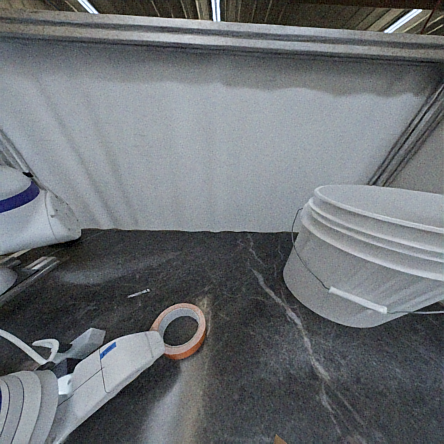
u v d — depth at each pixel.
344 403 0.243
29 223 0.291
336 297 0.315
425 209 0.351
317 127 0.473
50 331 0.322
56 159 0.519
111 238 0.652
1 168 0.257
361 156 0.529
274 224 0.717
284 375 0.271
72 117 0.445
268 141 0.494
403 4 1.934
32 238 0.306
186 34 0.325
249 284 0.453
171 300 0.397
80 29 0.314
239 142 0.494
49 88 0.404
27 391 0.135
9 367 0.269
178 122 0.453
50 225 0.310
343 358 0.297
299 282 0.388
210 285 0.445
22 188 0.264
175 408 0.233
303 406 0.239
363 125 0.471
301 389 0.256
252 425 0.221
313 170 0.563
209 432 0.214
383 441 0.212
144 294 0.410
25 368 0.268
